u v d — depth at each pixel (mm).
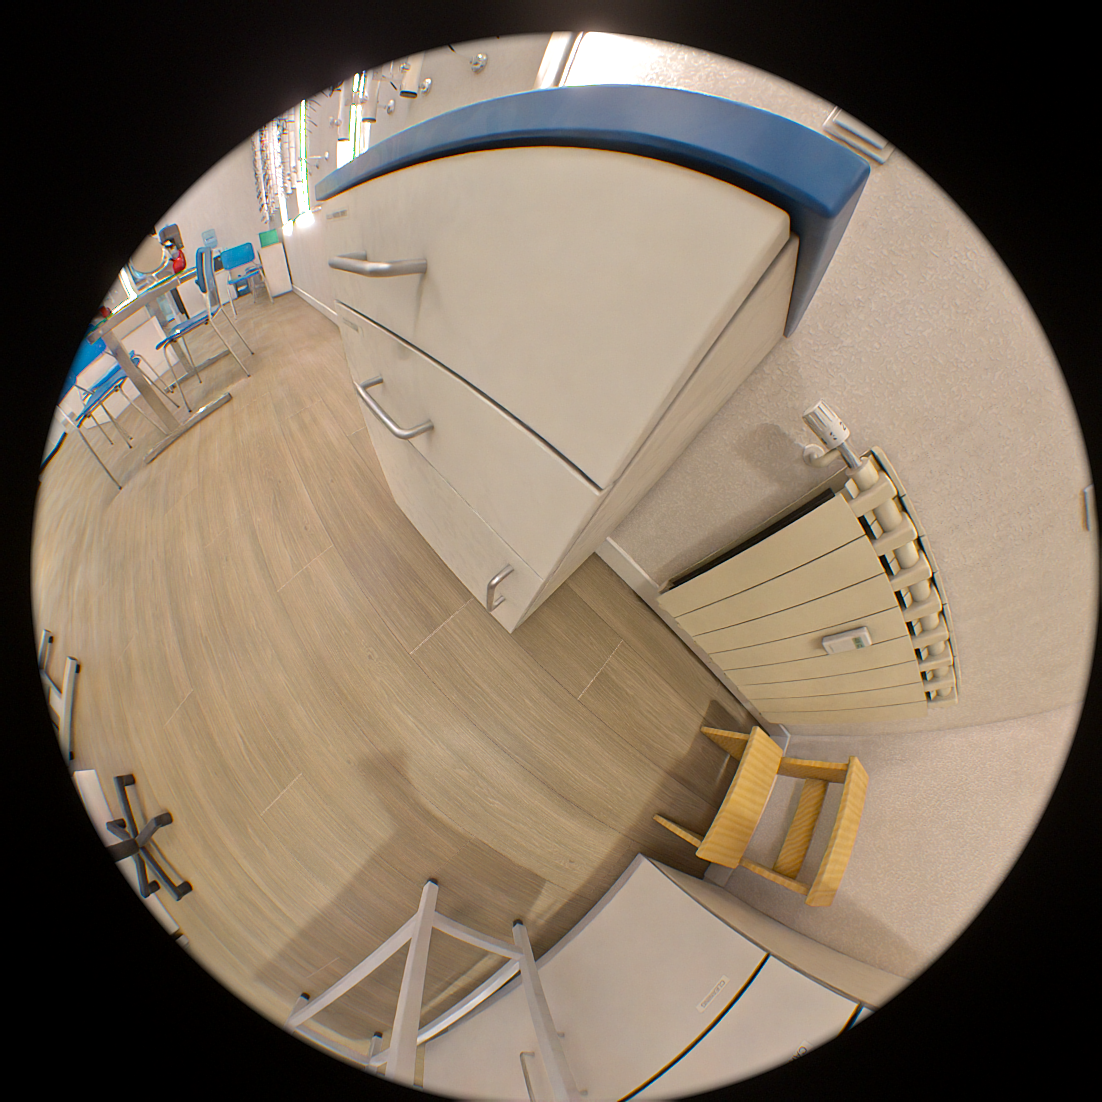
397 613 589
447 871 358
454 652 602
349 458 698
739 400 322
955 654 150
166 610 259
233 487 488
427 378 162
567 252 55
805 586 341
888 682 265
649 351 70
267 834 212
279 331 840
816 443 273
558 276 64
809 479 314
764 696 571
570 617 737
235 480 498
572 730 611
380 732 464
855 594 272
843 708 379
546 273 65
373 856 314
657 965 146
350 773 393
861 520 260
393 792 413
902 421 151
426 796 436
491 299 86
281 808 269
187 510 372
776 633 439
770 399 286
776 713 570
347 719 445
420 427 196
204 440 455
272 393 667
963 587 142
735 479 417
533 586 285
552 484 154
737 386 263
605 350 79
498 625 665
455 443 199
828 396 219
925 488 161
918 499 177
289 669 426
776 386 267
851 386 185
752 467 379
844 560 266
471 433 174
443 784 462
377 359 192
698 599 550
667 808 576
